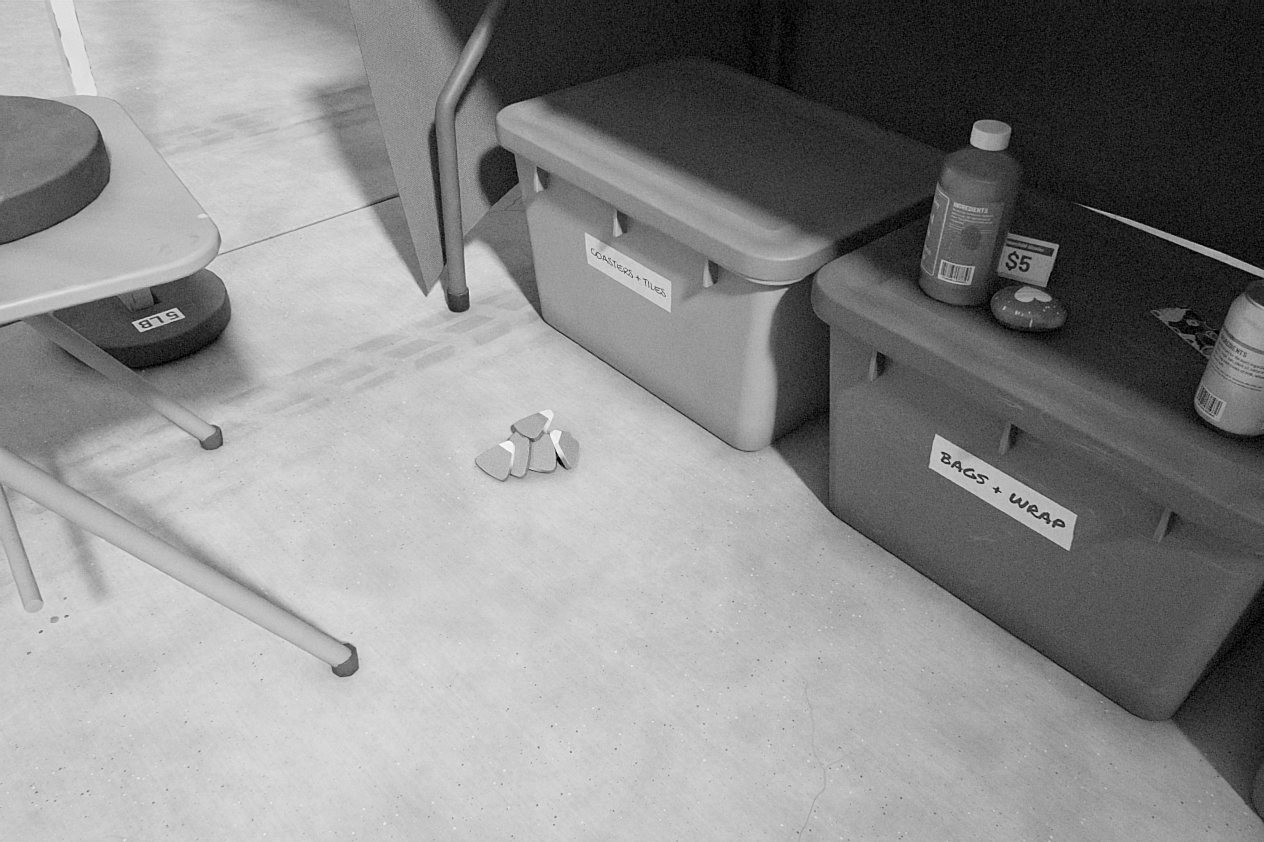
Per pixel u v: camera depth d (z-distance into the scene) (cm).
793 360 131.2
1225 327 91.0
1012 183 102.2
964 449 108.2
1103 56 148.0
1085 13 147.9
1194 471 89.9
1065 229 123.2
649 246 131.9
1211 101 139.9
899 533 121.7
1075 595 106.1
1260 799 99.1
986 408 101.1
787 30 185.5
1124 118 148.6
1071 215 125.8
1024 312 104.5
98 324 149.2
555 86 163.6
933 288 109.8
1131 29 144.3
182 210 87.6
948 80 166.2
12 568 91.4
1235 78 137.1
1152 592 98.9
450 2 150.6
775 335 125.3
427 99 152.7
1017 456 103.4
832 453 124.3
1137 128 147.8
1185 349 104.8
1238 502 87.0
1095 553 101.8
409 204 156.2
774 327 124.2
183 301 154.3
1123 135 149.4
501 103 159.2
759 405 132.4
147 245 83.1
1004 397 98.6
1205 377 93.9
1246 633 115.1
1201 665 100.6
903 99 173.0
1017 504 106.2
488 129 159.1
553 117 143.8
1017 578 111.0
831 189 129.5
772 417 135.6
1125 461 91.9
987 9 158.0
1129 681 106.0
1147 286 113.9
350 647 109.4
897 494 118.9
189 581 93.3
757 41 191.2
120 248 82.6
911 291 111.7
